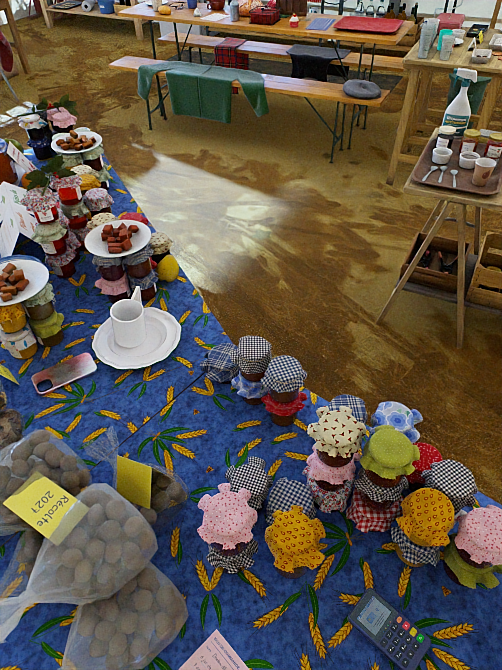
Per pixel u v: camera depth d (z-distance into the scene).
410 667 0.794
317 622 0.855
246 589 0.895
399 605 0.871
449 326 2.448
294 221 3.157
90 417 1.172
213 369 1.194
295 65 4.042
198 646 0.834
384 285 2.684
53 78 5.189
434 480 0.848
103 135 4.158
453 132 2.043
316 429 0.860
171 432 1.136
